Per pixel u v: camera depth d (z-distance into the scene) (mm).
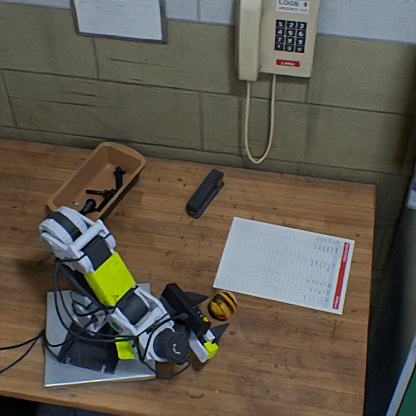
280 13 1611
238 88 1839
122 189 1916
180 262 1854
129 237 1902
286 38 1654
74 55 1853
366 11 1618
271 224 1921
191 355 1699
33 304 1786
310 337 1723
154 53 1804
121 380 1655
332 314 1759
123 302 1495
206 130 1964
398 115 1815
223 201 1970
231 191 1990
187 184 2007
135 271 1839
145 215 1945
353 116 1842
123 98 1931
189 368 1680
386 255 2215
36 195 1990
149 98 1915
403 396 1790
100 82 1904
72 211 1469
